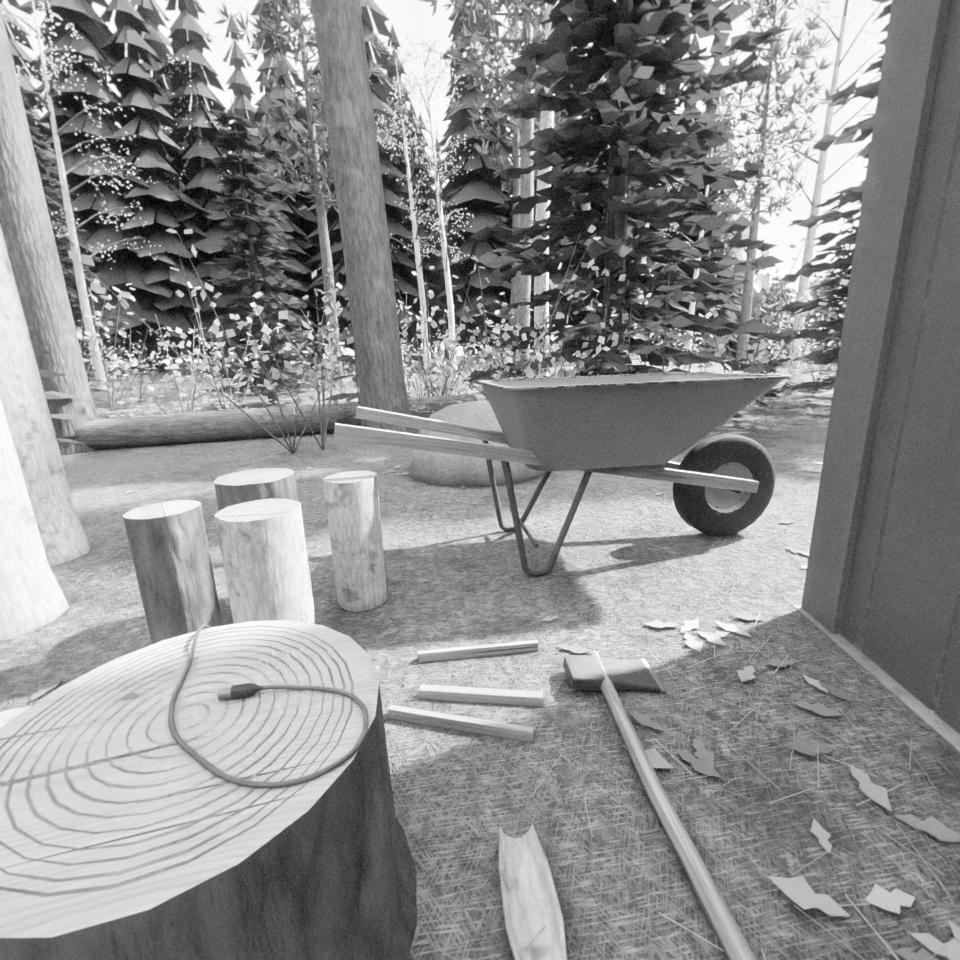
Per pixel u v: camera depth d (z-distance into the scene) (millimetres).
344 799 436
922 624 897
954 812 689
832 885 601
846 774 757
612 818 698
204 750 457
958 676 825
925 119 869
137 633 1240
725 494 1737
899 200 918
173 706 513
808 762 782
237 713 505
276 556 1009
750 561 1547
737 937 521
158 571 1071
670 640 1131
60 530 1728
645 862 635
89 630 1263
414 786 762
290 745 460
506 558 1636
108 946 324
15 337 1588
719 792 733
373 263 3732
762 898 589
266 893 375
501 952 544
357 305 3824
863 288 1015
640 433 1386
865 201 1006
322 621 1268
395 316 3950
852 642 1085
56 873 349
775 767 774
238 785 418
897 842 650
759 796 725
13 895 335
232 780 417
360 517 1253
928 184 872
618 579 1452
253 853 362
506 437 1708
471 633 1188
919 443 899
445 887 613
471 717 906
